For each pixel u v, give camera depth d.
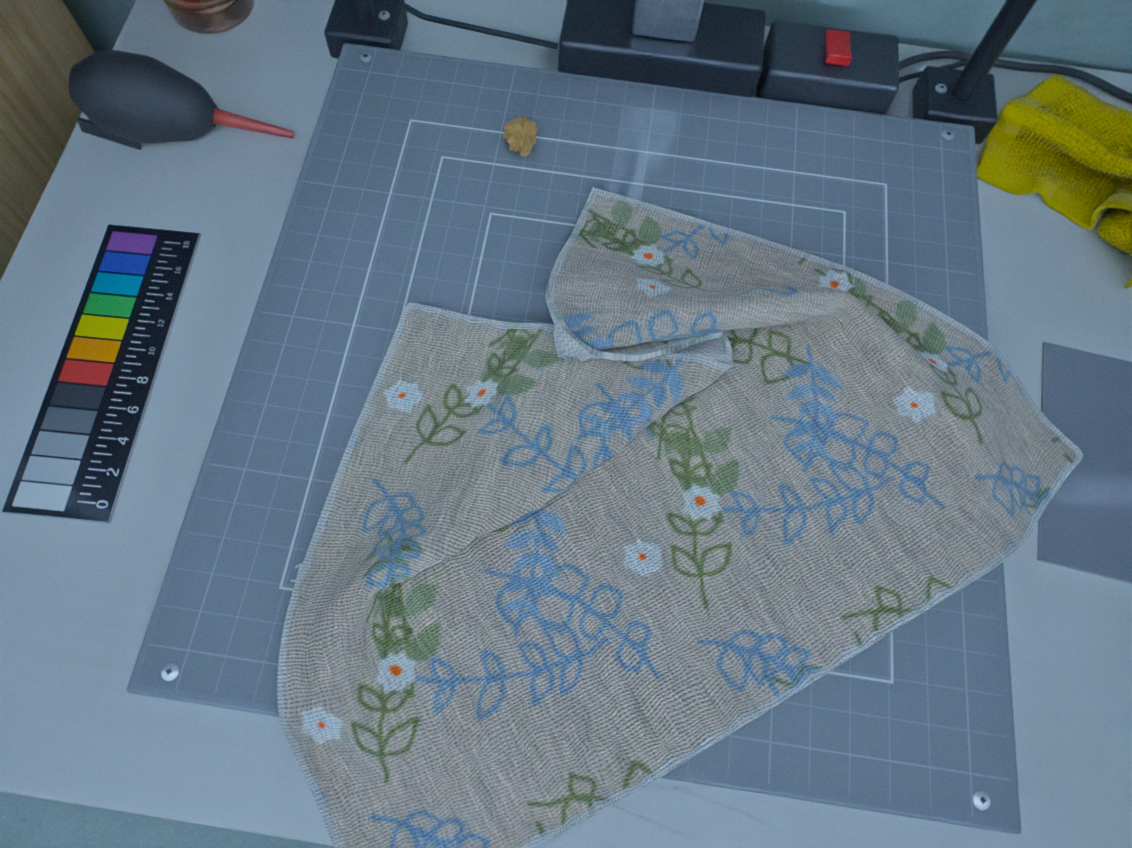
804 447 0.451
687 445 0.450
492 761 0.388
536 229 0.507
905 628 0.419
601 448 0.433
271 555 0.424
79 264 0.512
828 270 0.497
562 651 0.406
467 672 0.401
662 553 0.426
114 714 0.412
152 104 0.511
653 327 0.444
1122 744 0.419
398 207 0.511
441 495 0.420
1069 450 0.475
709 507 0.436
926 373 0.447
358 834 0.390
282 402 0.458
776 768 0.391
